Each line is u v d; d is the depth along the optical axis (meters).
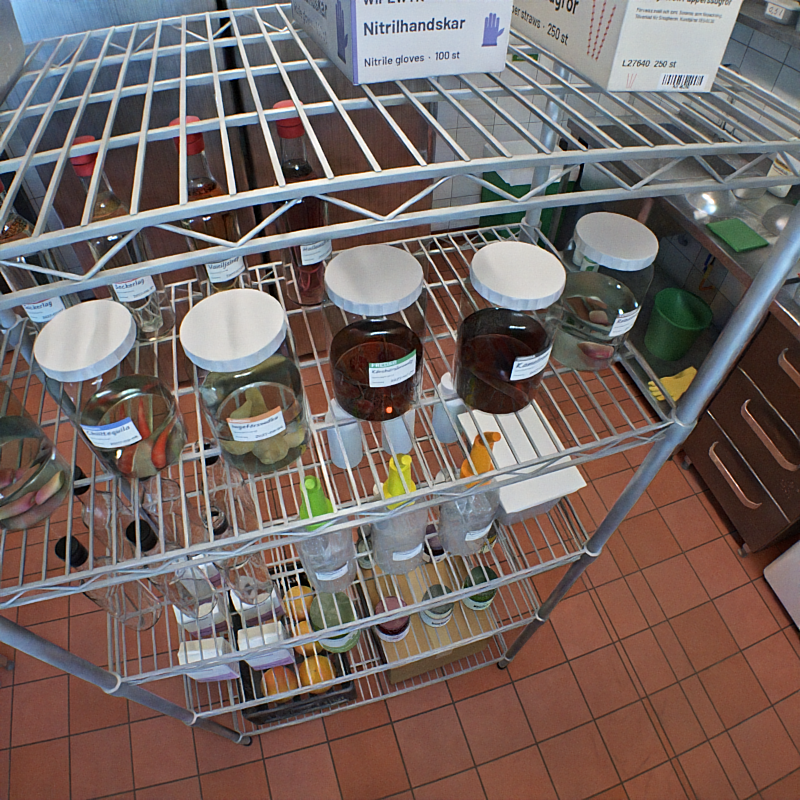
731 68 1.819
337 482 2.075
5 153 1.832
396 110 1.696
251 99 1.529
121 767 1.415
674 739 1.489
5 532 0.505
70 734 1.461
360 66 0.344
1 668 1.568
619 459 2.158
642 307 2.523
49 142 1.419
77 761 1.414
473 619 1.403
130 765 1.420
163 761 1.435
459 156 0.287
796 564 1.592
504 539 1.343
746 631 1.698
